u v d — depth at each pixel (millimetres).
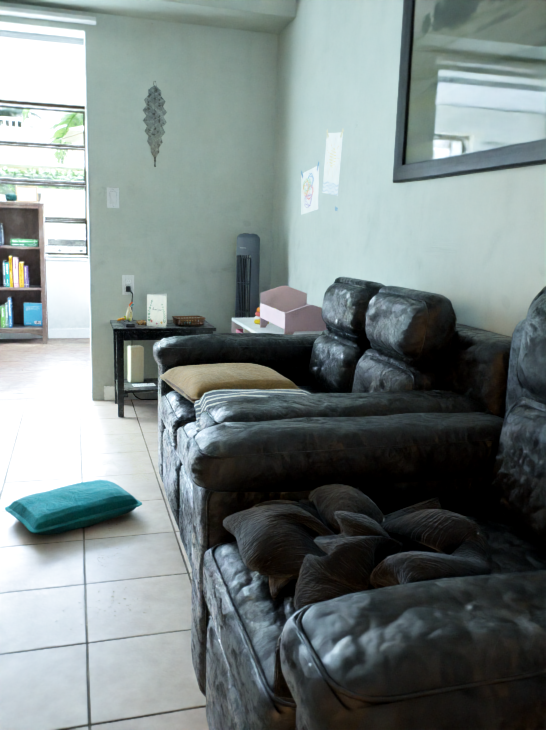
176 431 2179
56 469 2978
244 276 4012
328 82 3287
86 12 3760
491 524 1376
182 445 1987
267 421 1487
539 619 750
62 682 1591
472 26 2080
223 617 1106
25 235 6161
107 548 2261
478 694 666
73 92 6089
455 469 1465
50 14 3638
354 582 975
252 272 3985
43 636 1766
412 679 667
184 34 3921
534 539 1322
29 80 5974
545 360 1300
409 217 2526
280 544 1086
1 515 2490
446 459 1452
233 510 1369
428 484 1487
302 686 697
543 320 1317
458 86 2163
